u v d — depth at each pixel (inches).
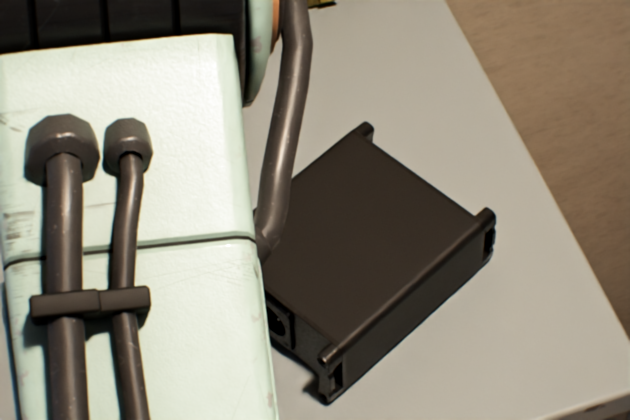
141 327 10.70
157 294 10.76
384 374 31.22
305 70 12.38
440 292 31.56
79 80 10.92
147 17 11.11
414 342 31.65
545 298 32.19
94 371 10.61
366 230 31.26
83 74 10.93
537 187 33.90
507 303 32.15
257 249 11.77
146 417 10.41
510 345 31.55
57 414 10.27
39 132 10.63
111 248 10.77
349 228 31.30
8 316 10.86
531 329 31.76
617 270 65.91
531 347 31.50
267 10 11.52
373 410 30.74
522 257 32.82
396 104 35.38
